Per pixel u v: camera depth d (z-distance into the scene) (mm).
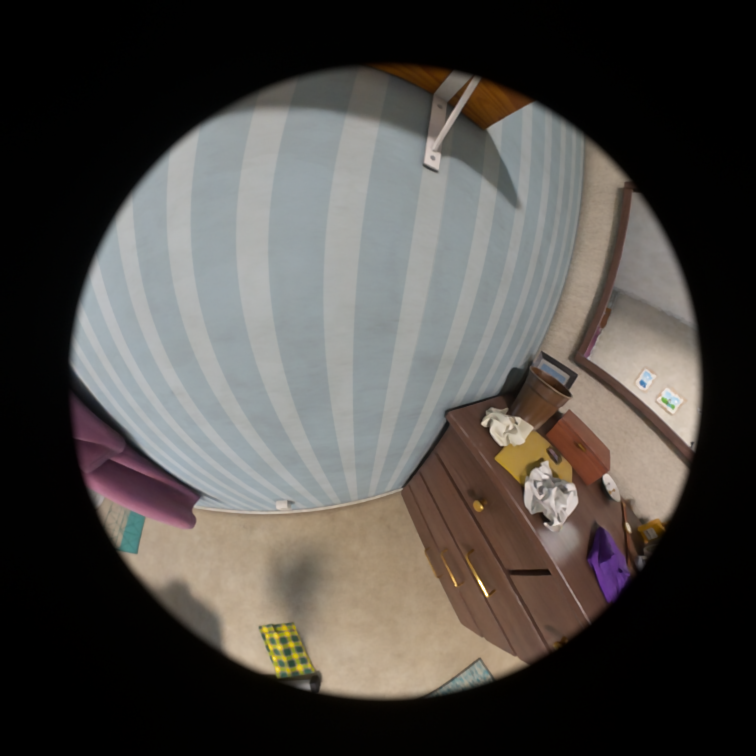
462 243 159
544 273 230
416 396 327
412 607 288
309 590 311
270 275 121
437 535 426
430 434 476
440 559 385
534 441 301
